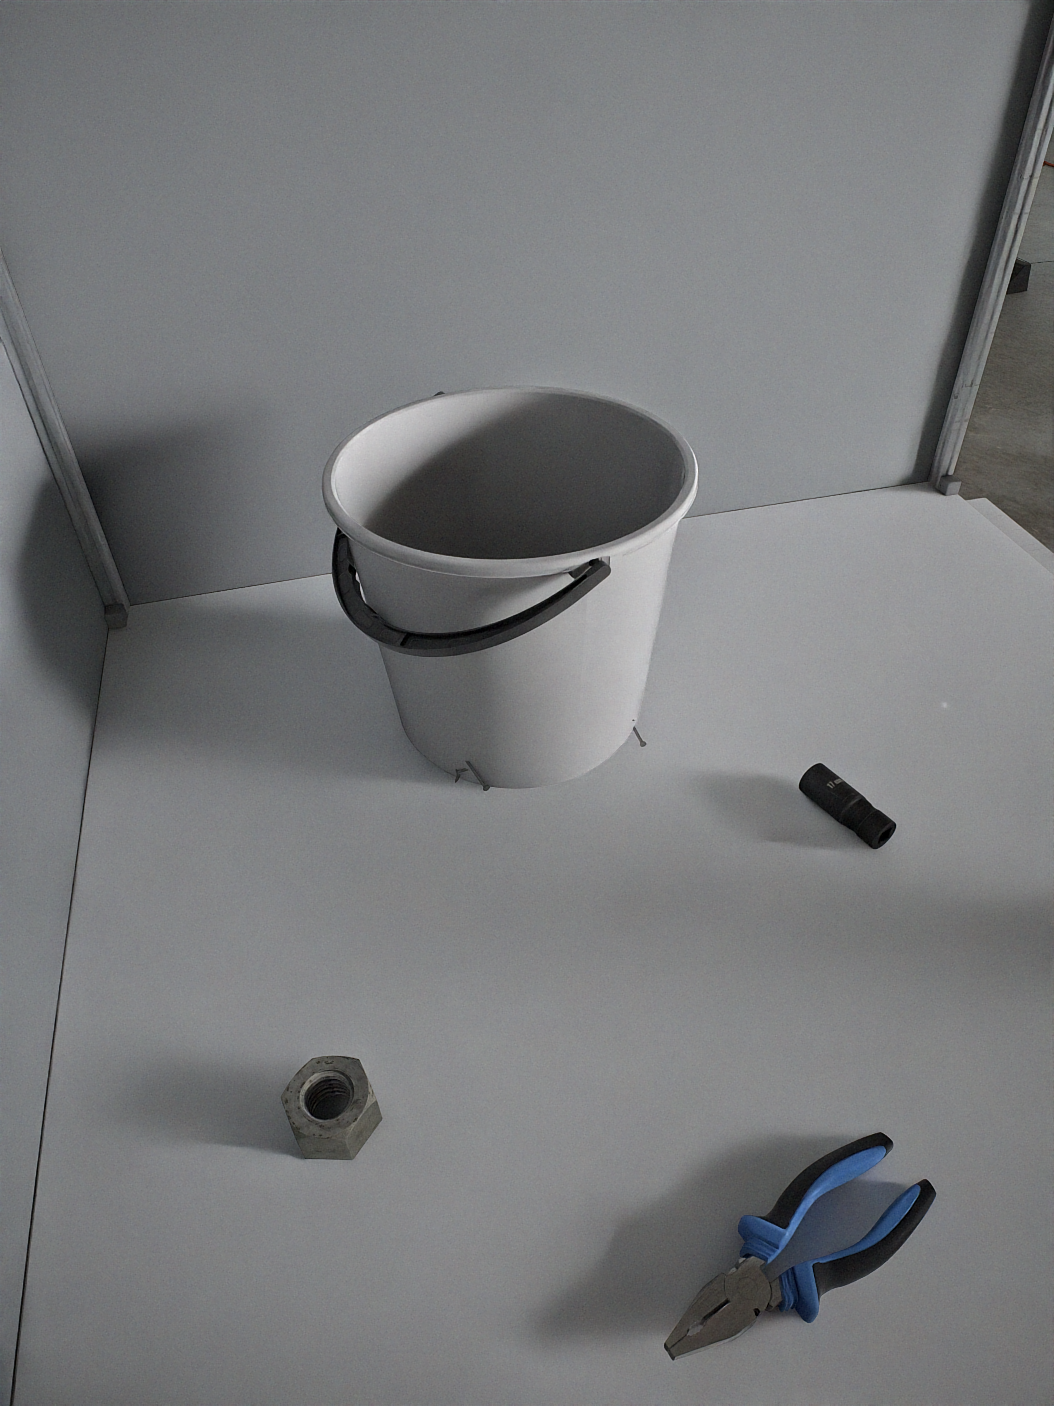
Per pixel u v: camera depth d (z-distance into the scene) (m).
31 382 0.808
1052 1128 0.561
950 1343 0.478
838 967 0.649
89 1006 0.636
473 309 0.881
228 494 0.939
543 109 0.786
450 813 0.763
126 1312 0.497
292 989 0.644
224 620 0.967
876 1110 0.573
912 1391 0.463
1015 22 0.831
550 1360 0.478
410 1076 0.596
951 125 0.879
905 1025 0.615
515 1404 0.464
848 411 1.061
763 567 1.020
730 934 0.671
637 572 0.653
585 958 0.659
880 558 1.029
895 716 0.838
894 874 0.707
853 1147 0.541
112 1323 0.493
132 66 0.695
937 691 0.862
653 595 0.697
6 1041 0.549
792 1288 0.483
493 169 0.807
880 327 1.001
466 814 0.762
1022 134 0.898
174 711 0.862
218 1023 0.626
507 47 0.750
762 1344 0.481
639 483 0.783
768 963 0.653
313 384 0.889
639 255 0.887
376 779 0.793
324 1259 0.516
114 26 0.676
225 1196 0.542
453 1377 0.473
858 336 1.002
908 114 0.862
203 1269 0.513
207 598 0.997
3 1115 0.526
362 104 0.750
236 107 0.730
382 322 0.868
